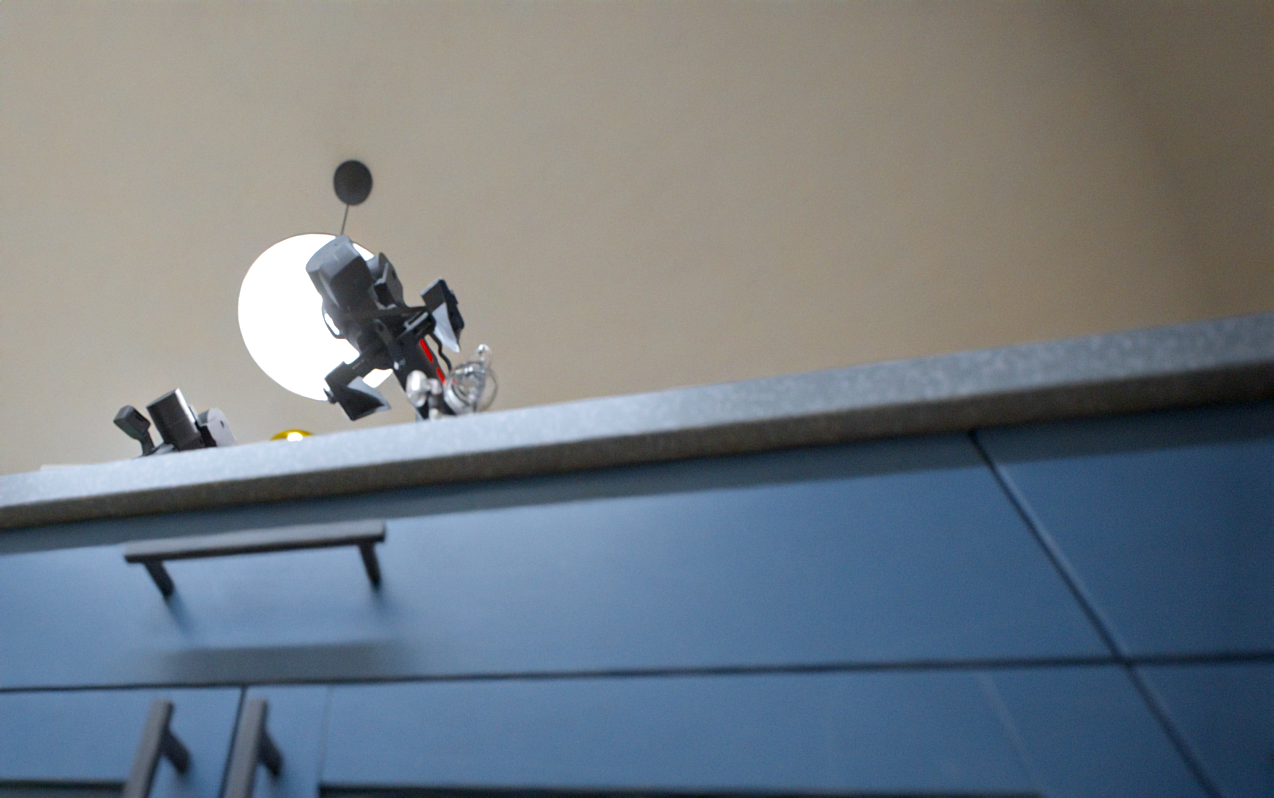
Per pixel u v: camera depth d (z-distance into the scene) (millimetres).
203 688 454
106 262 2215
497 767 365
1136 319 1920
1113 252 1811
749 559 402
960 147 1695
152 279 2235
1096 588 343
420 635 428
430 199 1946
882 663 347
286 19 1694
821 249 1902
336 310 794
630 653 385
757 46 1609
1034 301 1923
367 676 420
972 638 343
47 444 2818
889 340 2054
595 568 426
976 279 1903
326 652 439
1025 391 401
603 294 2072
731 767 335
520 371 2292
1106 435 392
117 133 1934
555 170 1851
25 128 1957
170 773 413
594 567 426
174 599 503
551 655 397
